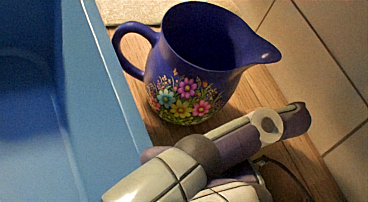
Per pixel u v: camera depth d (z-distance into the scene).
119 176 0.285
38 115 0.397
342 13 0.410
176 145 0.158
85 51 0.320
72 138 0.382
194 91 0.363
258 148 0.165
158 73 0.372
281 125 0.170
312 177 0.454
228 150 0.156
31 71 0.425
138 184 0.136
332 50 0.432
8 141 0.372
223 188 0.145
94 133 0.323
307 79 0.476
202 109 0.383
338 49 0.424
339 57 0.425
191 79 0.355
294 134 0.177
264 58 0.373
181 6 0.384
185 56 0.458
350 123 0.428
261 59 0.374
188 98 0.369
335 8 0.417
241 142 0.159
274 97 0.511
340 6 0.410
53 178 0.364
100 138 0.311
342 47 0.418
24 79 0.417
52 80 0.422
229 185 0.147
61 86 0.397
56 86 0.415
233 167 0.168
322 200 0.439
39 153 0.374
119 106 0.270
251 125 0.164
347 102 0.426
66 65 0.373
